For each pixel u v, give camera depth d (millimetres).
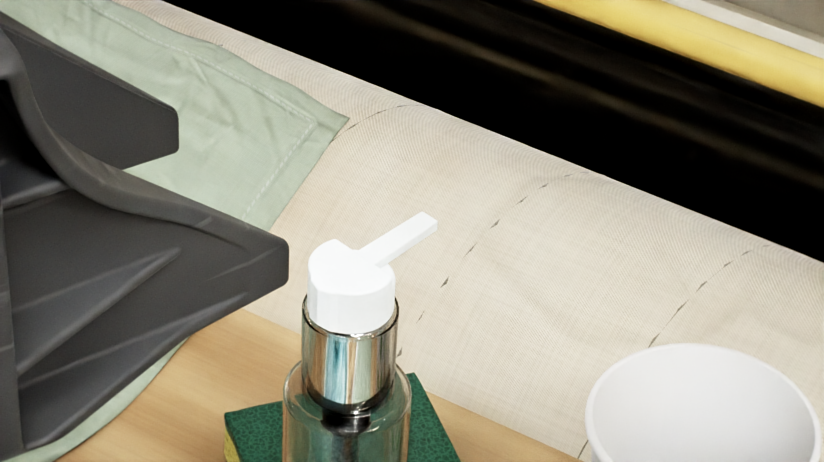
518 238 964
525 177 995
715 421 827
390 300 730
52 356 487
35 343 466
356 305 721
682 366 816
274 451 883
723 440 830
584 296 943
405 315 956
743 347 921
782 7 1238
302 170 994
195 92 1028
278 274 516
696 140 1092
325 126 1011
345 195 985
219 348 960
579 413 925
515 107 1144
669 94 1072
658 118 1096
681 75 1025
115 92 534
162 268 492
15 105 421
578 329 936
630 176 1128
